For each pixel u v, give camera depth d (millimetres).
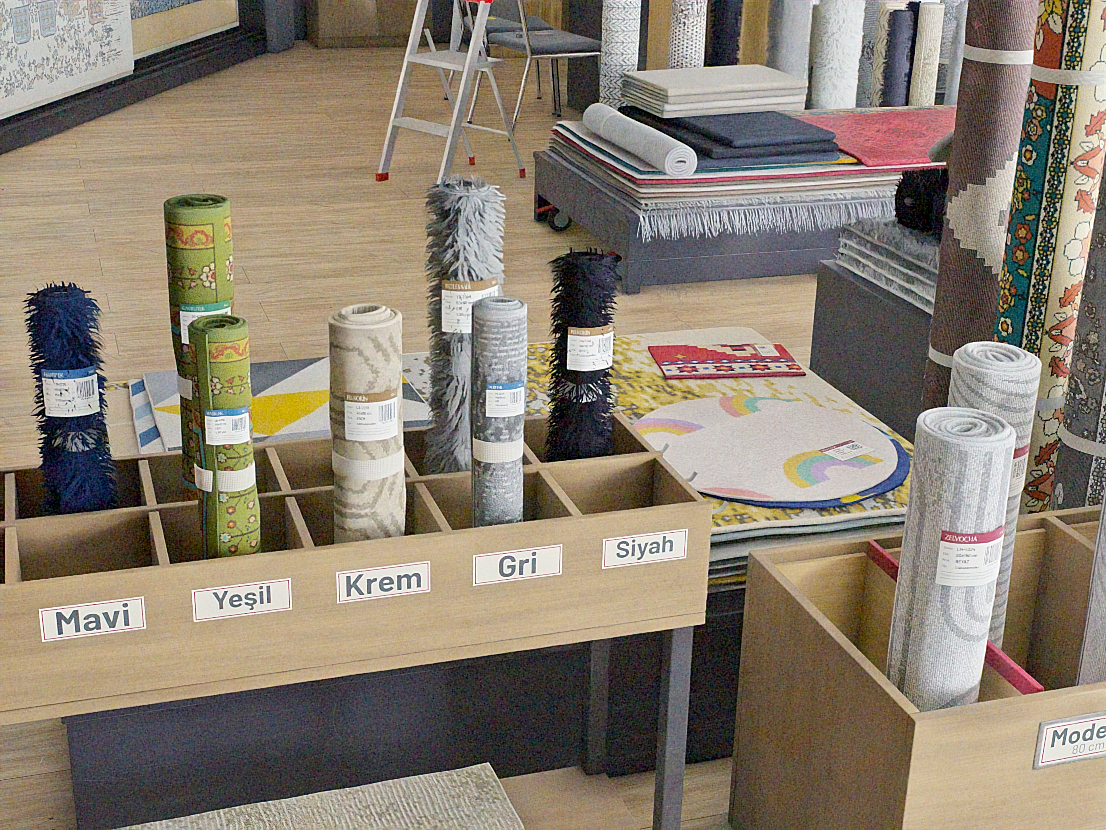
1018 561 2537
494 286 1942
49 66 7568
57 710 1731
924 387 3384
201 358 1704
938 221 3770
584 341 2004
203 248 1811
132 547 1864
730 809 2559
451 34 10252
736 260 5396
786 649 2297
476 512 1901
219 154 7245
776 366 3351
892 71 6605
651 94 5822
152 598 1719
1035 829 2092
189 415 1889
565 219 6068
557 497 1927
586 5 8178
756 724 2427
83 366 1836
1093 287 2790
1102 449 2853
